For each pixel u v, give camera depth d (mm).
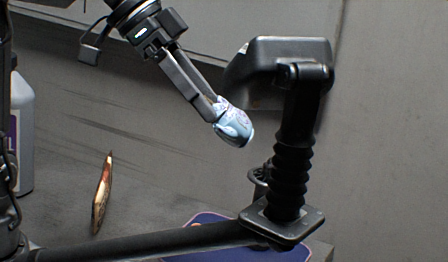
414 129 1169
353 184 1244
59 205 1322
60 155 1476
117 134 1411
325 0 1142
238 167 1325
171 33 1008
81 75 1400
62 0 1008
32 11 1377
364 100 1187
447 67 1116
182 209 1348
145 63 1333
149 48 988
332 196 1267
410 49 1130
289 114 660
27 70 1450
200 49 1259
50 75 1430
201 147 1343
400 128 1178
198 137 1339
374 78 1168
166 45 1030
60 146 1479
